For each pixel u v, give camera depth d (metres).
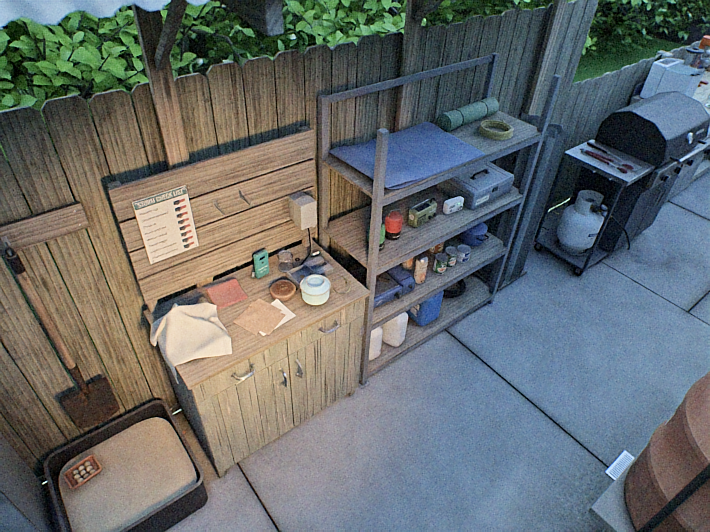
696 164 4.470
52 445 2.314
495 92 2.982
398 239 2.482
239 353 1.979
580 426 2.710
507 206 2.796
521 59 2.968
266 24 0.945
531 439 2.642
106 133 1.703
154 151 1.848
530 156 2.705
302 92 2.119
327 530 2.254
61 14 0.692
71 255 1.864
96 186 1.783
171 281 2.082
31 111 1.524
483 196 2.706
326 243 2.615
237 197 2.060
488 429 2.683
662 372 3.015
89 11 0.713
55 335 1.903
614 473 2.498
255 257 2.237
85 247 1.882
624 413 2.781
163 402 2.482
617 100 4.119
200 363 1.934
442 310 3.244
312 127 2.257
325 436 2.625
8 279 1.764
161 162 1.890
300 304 2.204
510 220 3.201
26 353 1.969
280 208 2.245
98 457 2.328
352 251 2.396
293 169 2.167
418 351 3.098
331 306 2.200
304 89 2.125
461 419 2.728
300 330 2.102
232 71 1.869
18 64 3.504
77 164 1.699
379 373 2.958
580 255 3.721
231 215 2.102
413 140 2.450
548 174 3.052
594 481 2.466
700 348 3.175
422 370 2.984
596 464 2.537
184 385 2.054
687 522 1.614
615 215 3.623
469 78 2.760
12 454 2.052
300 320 2.129
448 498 2.384
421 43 2.390
